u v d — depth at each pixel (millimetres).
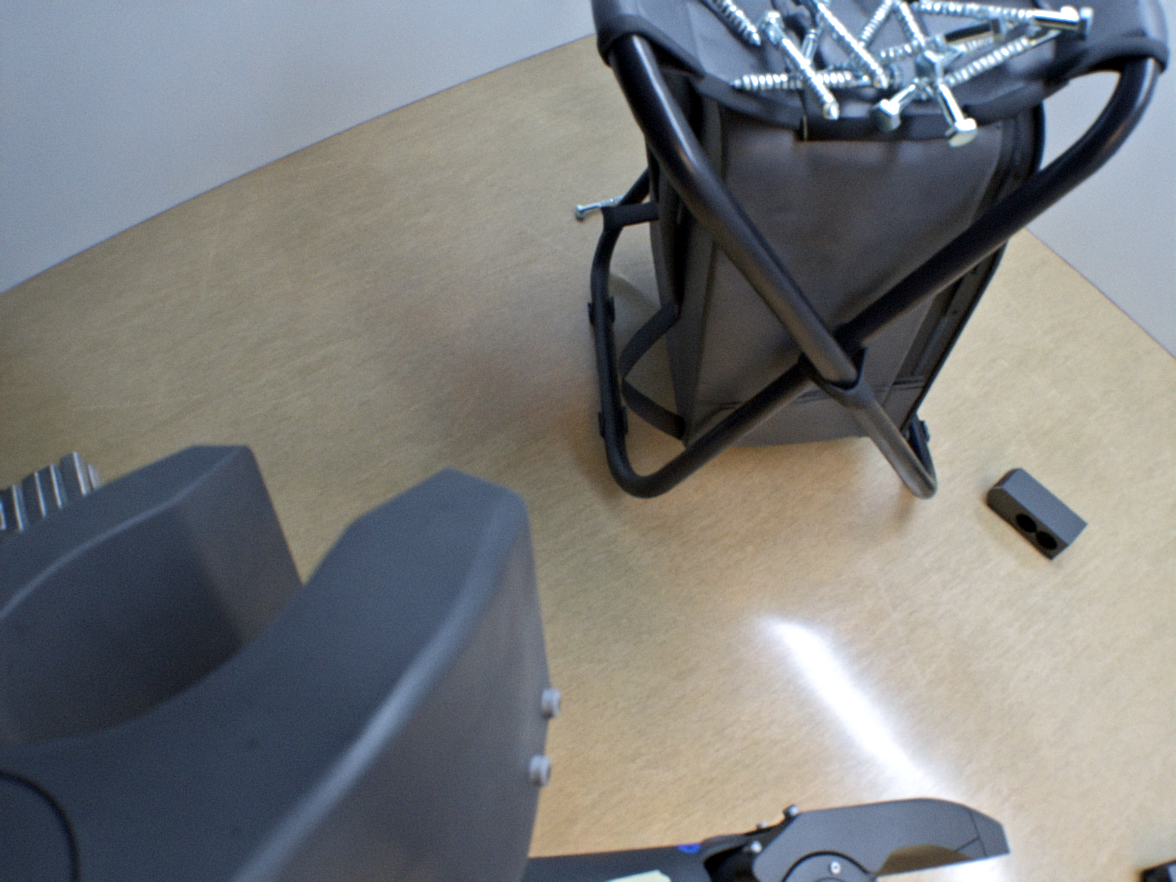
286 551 165
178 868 69
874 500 633
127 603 121
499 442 676
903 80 337
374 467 669
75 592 111
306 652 92
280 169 884
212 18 726
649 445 669
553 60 970
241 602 146
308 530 640
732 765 533
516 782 129
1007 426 664
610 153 868
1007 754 524
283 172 880
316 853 76
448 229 815
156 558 124
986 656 562
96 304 788
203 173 852
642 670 570
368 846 84
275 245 817
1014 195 353
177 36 720
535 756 142
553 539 628
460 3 866
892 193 371
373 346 738
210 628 138
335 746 80
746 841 266
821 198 375
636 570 611
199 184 860
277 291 781
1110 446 649
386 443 681
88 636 114
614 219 641
